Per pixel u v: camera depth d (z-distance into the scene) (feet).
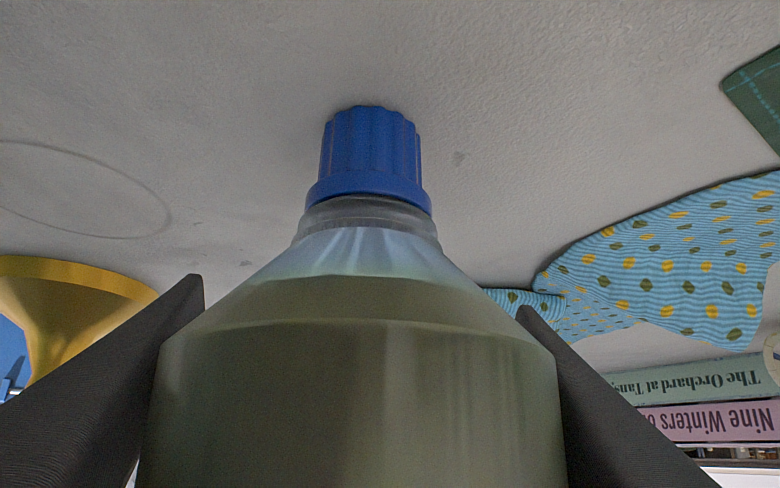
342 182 0.326
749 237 0.544
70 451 0.212
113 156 0.430
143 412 0.278
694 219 0.504
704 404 1.272
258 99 0.358
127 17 0.291
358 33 0.300
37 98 0.360
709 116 0.369
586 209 0.511
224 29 0.299
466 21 0.291
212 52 0.316
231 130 0.393
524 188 0.472
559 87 0.342
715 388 1.248
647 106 0.359
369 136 0.349
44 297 0.674
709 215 0.495
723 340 0.580
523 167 0.438
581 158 0.423
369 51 0.314
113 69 0.332
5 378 5.841
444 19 0.290
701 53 0.312
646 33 0.297
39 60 0.325
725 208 0.480
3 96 0.359
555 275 0.633
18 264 0.652
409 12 0.286
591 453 0.269
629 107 0.361
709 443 1.243
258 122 0.383
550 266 0.628
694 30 0.295
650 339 1.073
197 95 0.355
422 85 0.342
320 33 0.301
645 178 0.452
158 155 0.428
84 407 0.232
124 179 0.467
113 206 0.519
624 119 0.374
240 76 0.336
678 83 0.337
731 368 1.227
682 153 0.414
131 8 0.285
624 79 0.334
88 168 0.449
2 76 0.339
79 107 0.369
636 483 0.239
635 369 1.434
